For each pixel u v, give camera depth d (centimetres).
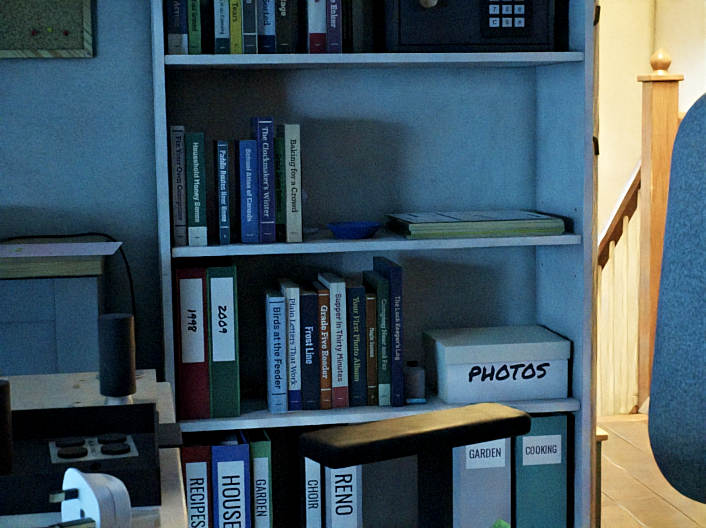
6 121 249.6
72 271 209.3
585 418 243.2
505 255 267.3
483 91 262.5
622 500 319.9
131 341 112.8
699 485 125.5
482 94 262.5
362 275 262.7
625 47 652.8
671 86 397.4
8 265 207.5
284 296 238.1
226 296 232.6
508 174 265.4
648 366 407.2
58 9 247.7
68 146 252.2
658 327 131.2
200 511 233.9
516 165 265.5
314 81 256.5
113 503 79.4
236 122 254.8
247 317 259.7
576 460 247.3
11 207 251.7
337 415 235.9
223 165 230.5
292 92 256.0
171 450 104.6
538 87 262.6
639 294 412.5
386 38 240.3
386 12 239.5
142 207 255.9
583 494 244.9
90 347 212.2
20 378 126.7
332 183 259.4
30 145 250.9
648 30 653.8
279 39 228.5
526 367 244.9
